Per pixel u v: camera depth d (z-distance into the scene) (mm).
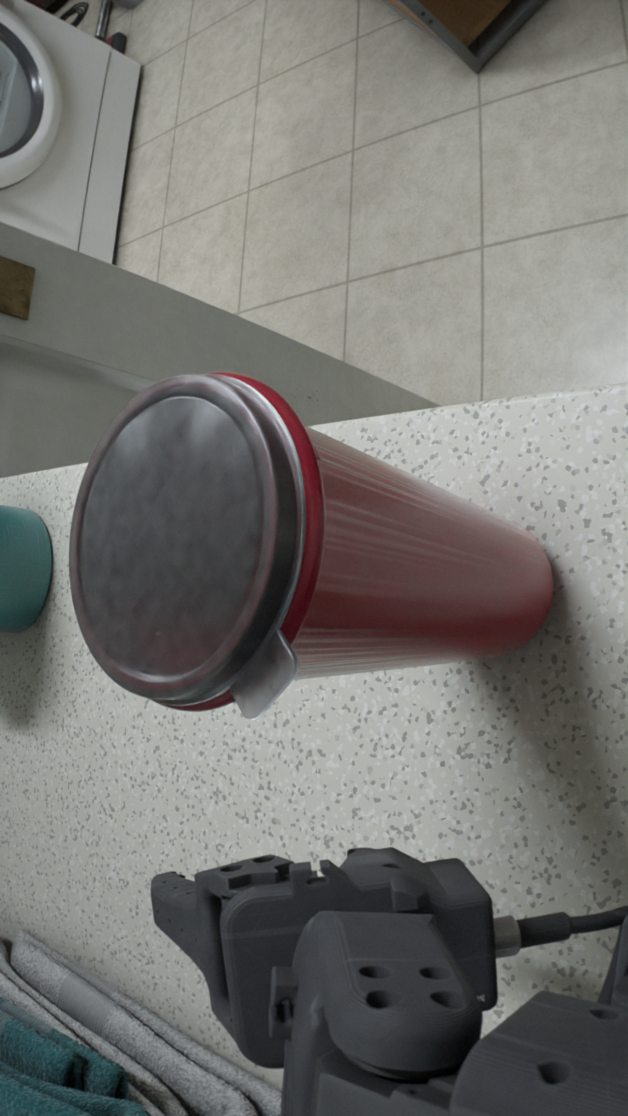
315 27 1765
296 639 203
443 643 263
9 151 1850
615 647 304
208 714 440
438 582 243
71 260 843
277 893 190
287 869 210
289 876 208
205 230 1927
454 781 342
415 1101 109
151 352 926
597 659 308
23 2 1881
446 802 343
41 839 533
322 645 213
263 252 1787
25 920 540
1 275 778
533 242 1357
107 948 479
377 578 217
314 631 206
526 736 323
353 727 379
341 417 1181
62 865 515
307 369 1126
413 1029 113
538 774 318
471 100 1464
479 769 335
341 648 221
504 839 324
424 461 368
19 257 796
